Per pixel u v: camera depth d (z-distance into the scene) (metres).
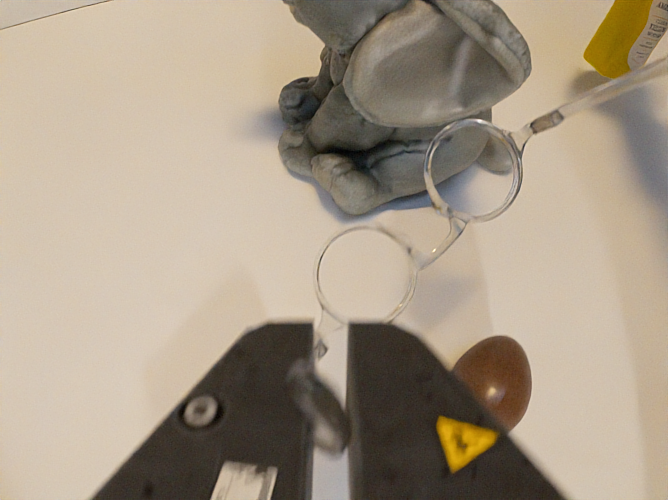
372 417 0.072
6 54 0.440
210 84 0.424
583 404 0.315
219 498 0.056
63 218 0.354
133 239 0.350
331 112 0.314
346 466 0.290
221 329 0.325
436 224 0.373
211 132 0.399
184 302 0.332
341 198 0.332
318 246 0.358
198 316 0.328
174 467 0.061
